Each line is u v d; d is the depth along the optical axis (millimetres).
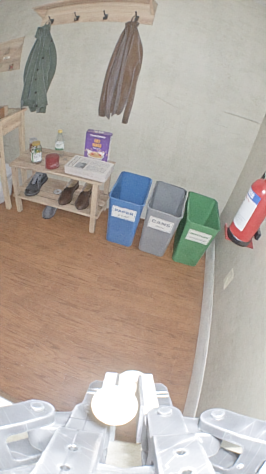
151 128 1406
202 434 57
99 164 1484
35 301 1366
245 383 679
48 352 1183
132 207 1464
